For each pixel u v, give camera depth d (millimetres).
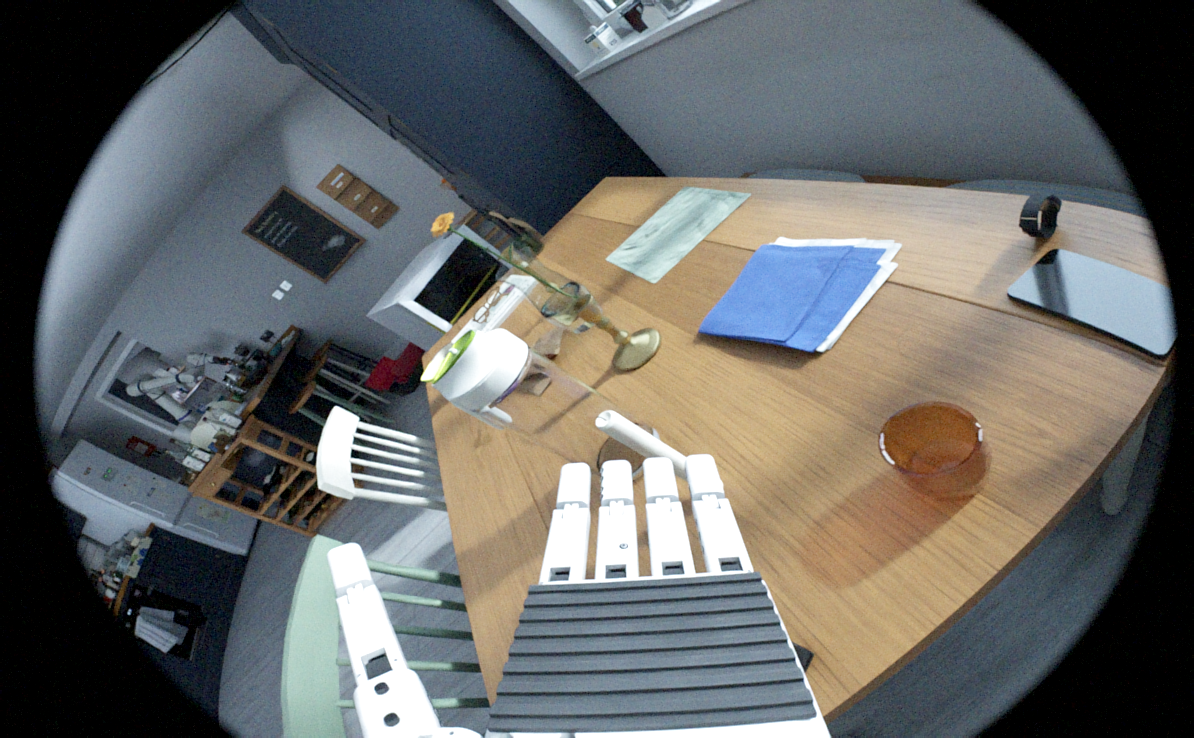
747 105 1257
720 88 1264
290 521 3093
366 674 132
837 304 526
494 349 442
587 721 99
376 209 4150
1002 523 306
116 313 3731
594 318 671
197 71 1928
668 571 170
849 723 813
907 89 844
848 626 330
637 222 1058
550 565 176
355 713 1747
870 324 489
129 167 2114
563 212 2039
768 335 553
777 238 687
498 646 535
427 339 2121
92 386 4049
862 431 423
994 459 335
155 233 3345
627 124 1895
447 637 742
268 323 4288
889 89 876
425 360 1445
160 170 2540
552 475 678
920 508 350
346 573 180
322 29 1436
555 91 1807
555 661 119
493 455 821
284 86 3239
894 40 756
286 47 1819
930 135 911
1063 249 389
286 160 3762
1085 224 385
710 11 973
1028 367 357
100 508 3393
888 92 885
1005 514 308
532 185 1944
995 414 354
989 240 450
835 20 802
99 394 4097
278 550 3621
